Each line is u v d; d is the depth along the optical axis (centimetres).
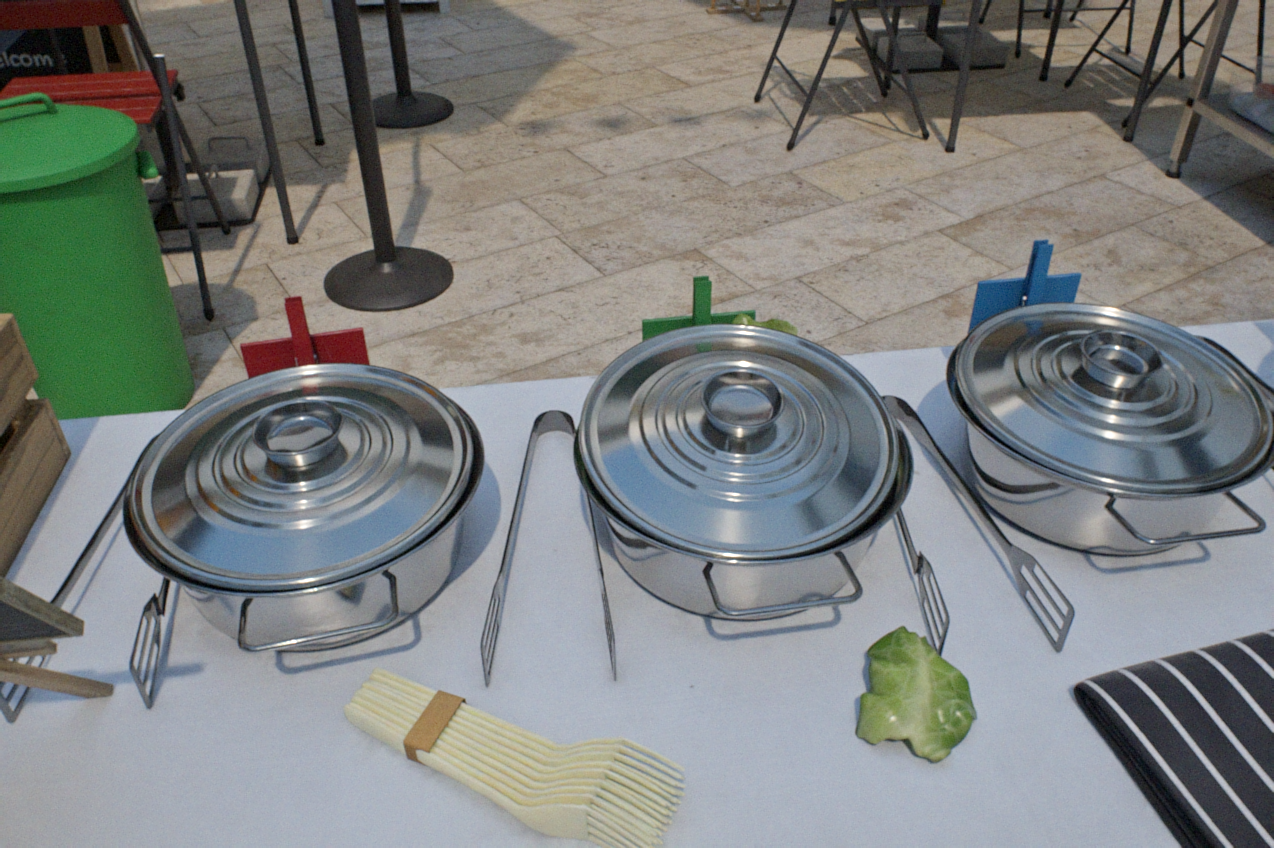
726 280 257.7
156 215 284.1
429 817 45.6
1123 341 60.3
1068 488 55.7
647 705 50.4
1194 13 451.7
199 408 57.8
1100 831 45.0
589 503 60.0
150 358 201.0
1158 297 250.4
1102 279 257.7
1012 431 57.3
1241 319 242.0
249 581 47.8
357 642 53.7
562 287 254.9
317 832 45.0
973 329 64.3
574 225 282.9
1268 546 59.4
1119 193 299.3
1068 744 48.6
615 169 314.1
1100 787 46.7
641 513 52.4
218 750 48.4
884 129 340.5
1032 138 333.8
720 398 55.9
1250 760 46.7
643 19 445.5
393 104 349.2
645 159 320.4
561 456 66.3
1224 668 50.5
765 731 49.2
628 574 57.7
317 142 329.0
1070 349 61.1
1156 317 242.8
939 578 57.4
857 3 305.7
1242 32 428.6
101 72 318.0
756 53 406.6
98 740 48.9
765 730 49.3
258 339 235.6
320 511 50.6
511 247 272.5
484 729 47.6
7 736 49.0
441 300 249.8
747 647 53.4
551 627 54.5
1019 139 333.1
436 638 53.9
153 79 244.5
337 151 325.9
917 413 70.0
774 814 45.7
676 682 51.6
